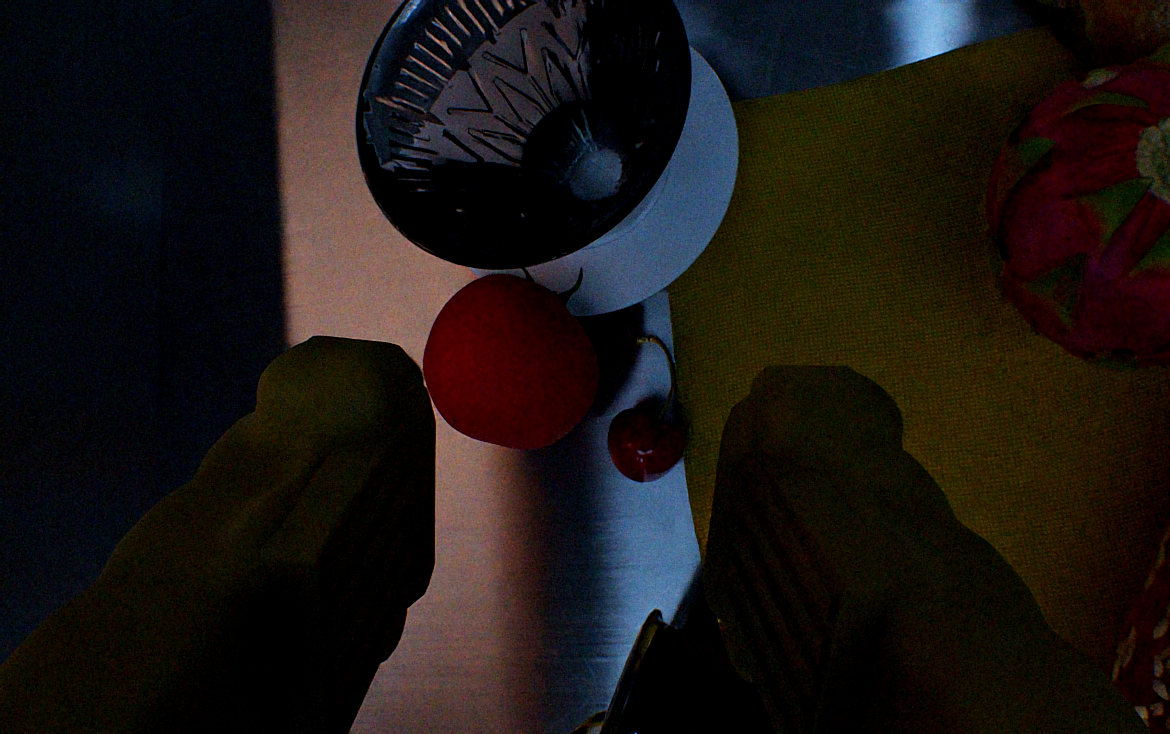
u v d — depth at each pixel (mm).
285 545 90
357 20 454
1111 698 78
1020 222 271
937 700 81
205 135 473
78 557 400
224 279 456
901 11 376
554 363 339
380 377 110
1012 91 357
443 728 392
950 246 357
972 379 348
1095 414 334
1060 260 259
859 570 92
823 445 111
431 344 350
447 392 344
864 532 98
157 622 80
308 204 447
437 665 396
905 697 88
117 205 445
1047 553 332
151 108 473
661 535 376
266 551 89
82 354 416
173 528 93
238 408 443
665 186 372
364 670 106
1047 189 261
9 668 73
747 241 380
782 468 110
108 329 432
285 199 452
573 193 407
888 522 105
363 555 101
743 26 395
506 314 338
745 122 387
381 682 403
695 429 376
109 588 85
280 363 111
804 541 100
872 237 366
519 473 397
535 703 382
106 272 435
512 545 394
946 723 79
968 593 93
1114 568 324
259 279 450
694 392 378
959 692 80
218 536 92
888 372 358
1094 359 283
